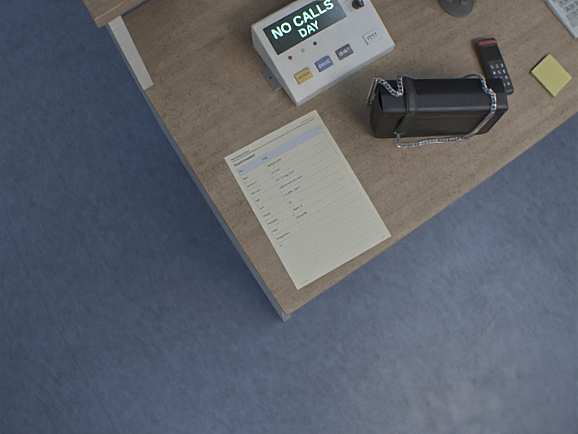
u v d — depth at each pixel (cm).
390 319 189.3
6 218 195.3
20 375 184.1
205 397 183.9
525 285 191.6
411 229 119.0
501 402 183.5
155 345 187.1
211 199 120.1
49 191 197.4
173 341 187.5
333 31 121.2
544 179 199.3
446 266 192.9
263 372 185.7
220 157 121.8
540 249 194.2
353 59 122.9
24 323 187.8
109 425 181.3
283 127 122.9
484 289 191.4
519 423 181.9
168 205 196.6
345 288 191.3
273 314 189.5
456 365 186.2
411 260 193.3
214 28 128.0
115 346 186.8
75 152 200.3
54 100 204.4
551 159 200.9
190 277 191.8
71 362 185.5
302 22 119.4
